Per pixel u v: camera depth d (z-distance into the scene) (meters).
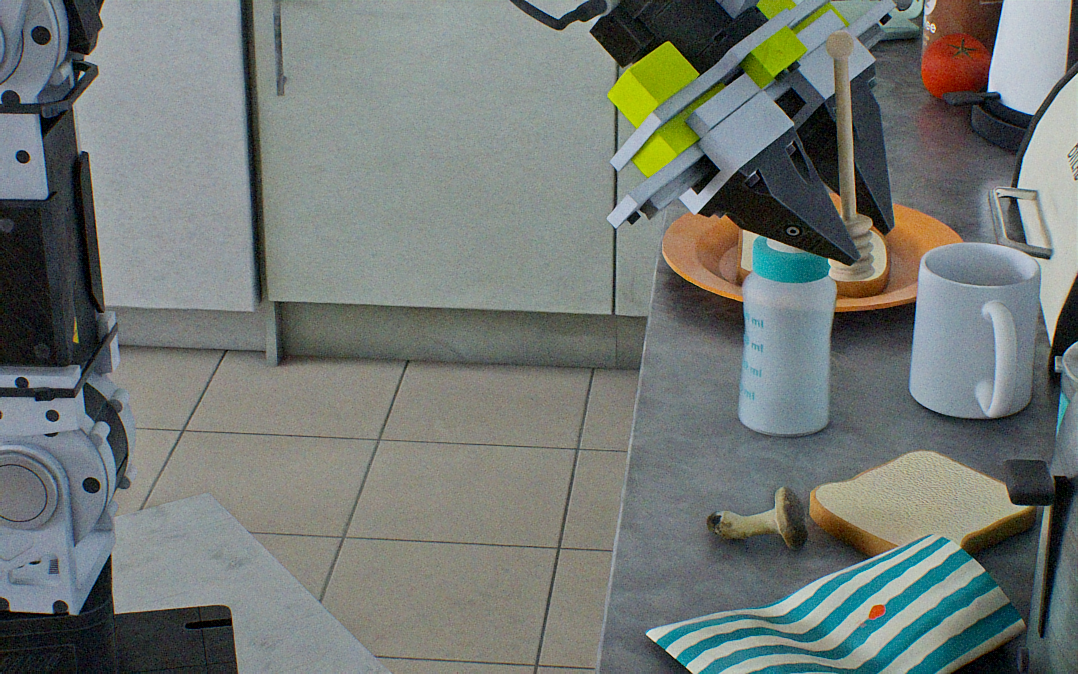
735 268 1.778
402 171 3.589
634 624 1.317
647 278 3.621
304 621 1.311
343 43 3.515
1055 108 1.854
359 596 3.113
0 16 1.045
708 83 0.996
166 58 3.539
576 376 3.736
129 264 3.684
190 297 3.697
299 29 3.512
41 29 1.053
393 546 3.235
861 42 1.075
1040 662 1.174
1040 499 1.123
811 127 1.036
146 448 3.503
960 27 2.202
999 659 1.285
